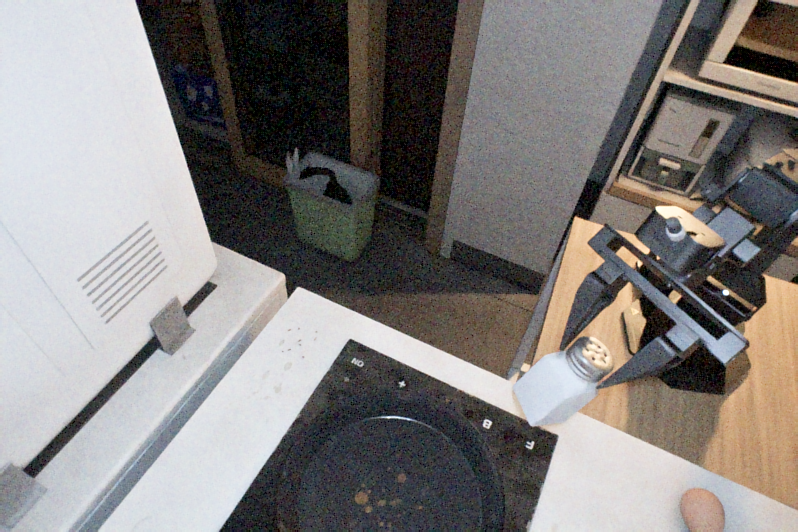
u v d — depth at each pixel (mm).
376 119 1815
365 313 1824
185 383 701
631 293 999
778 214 427
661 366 437
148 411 673
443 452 629
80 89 463
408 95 1786
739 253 417
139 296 635
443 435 642
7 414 526
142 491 592
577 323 485
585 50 1269
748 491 629
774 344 941
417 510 585
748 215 1625
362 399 634
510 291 1922
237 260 844
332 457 618
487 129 1543
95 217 531
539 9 1253
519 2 1262
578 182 1526
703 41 1548
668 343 430
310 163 1910
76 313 557
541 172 1560
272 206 2145
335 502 586
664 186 1672
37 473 614
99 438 648
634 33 1196
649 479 632
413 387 688
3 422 525
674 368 886
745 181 437
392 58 1717
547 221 1674
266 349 719
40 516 588
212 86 2293
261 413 659
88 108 478
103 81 481
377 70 1674
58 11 421
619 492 620
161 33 3005
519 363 1536
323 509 581
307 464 608
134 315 642
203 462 616
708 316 451
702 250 358
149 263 629
